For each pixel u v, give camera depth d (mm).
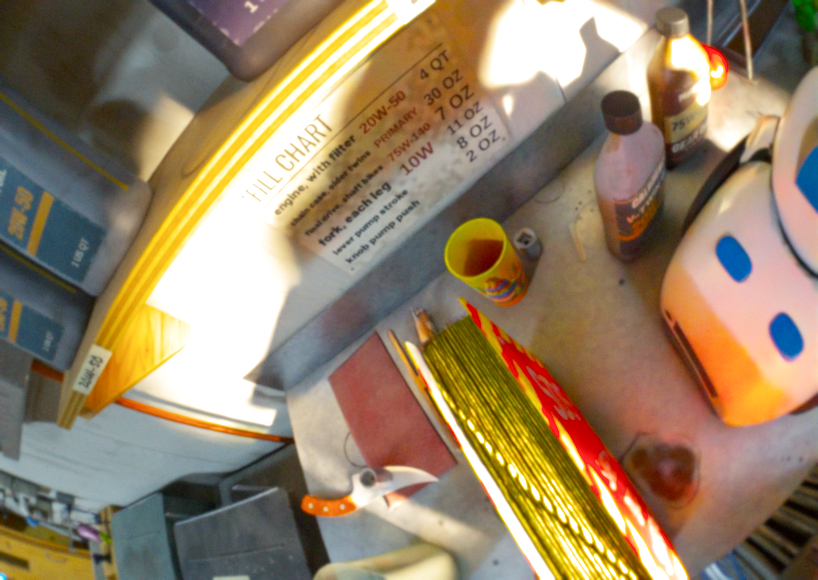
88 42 213
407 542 375
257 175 371
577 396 365
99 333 177
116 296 169
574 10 363
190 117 307
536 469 163
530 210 537
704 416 251
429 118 401
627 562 100
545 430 173
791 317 130
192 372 544
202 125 224
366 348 597
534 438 173
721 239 195
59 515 1076
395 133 399
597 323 394
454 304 542
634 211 314
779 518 155
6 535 683
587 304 414
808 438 133
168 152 298
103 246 189
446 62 361
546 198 529
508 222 553
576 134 495
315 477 519
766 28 325
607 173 300
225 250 420
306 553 439
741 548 195
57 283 211
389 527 403
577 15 369
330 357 634
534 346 433
